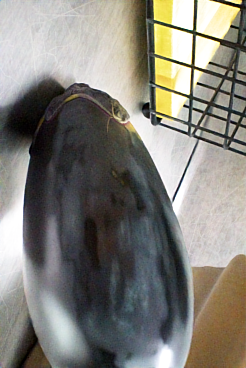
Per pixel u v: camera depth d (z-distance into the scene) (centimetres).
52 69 22.7
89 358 14.8
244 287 28.6
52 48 22.0
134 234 16.2
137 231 16.4
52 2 20.6
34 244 17.2
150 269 15.7
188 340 16.1
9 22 18.5
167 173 48.4
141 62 32.1
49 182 18.3
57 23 21.6
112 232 16.1
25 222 18.5
